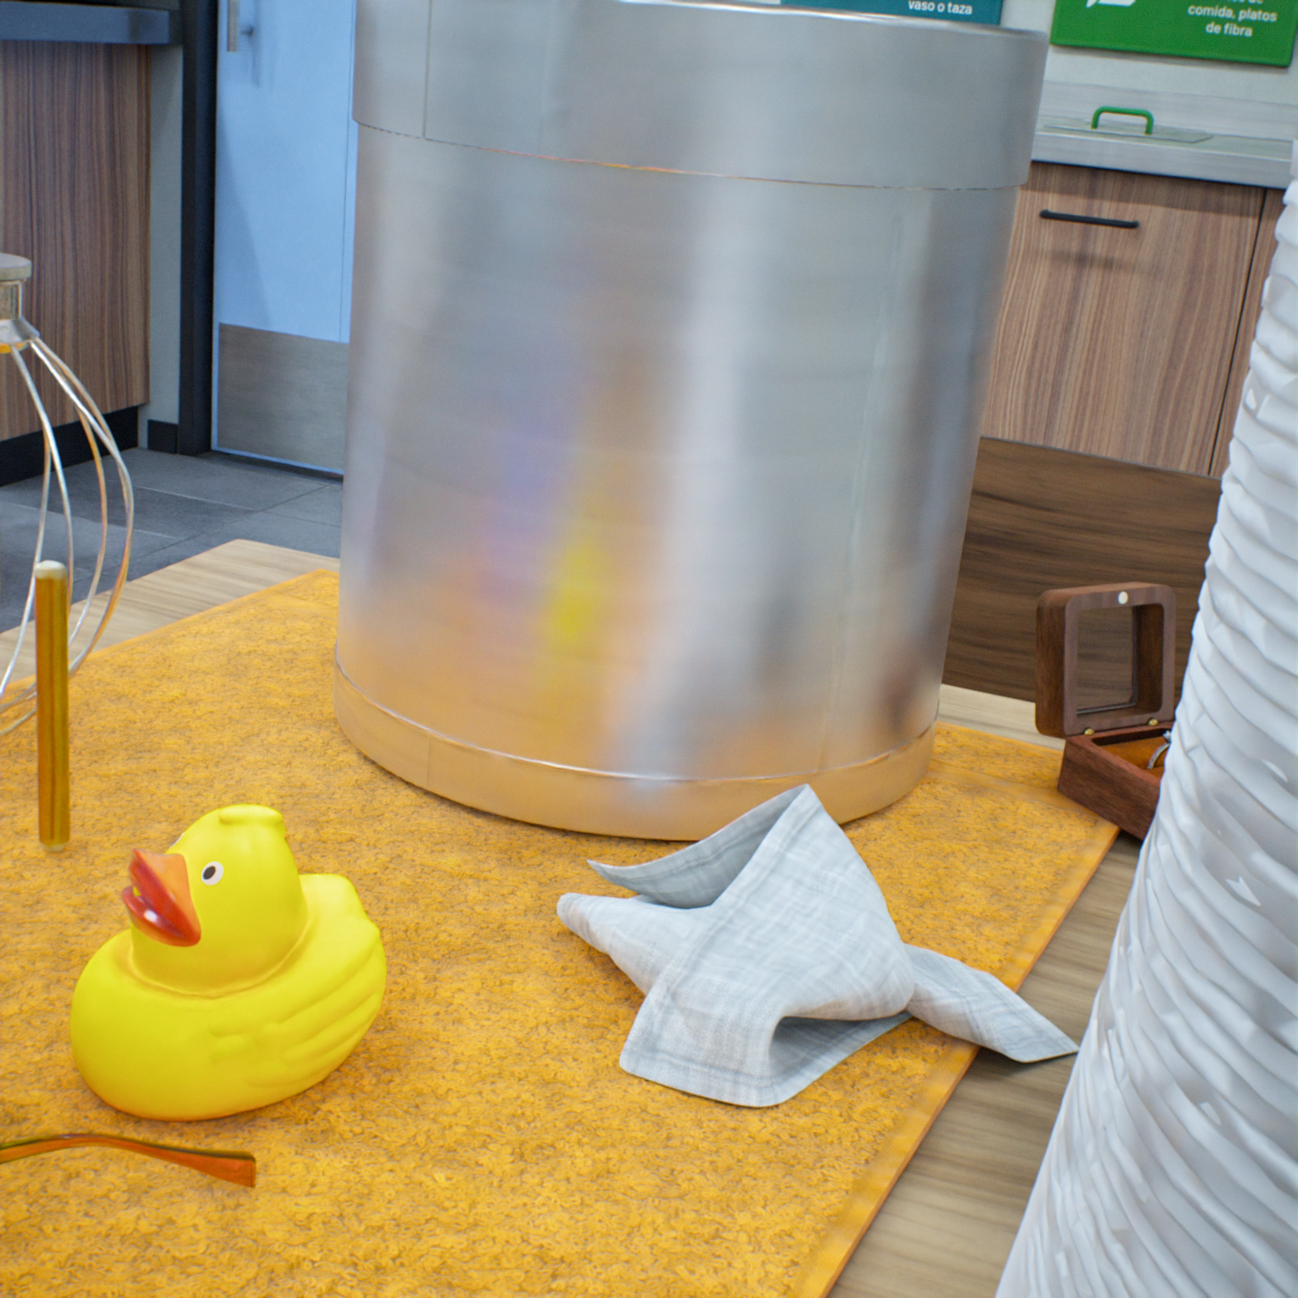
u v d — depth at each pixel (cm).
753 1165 48.0
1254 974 18.3
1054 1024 57.2
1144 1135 20.4
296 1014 47.4
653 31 56.3
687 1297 42.9
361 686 69.9
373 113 63.4
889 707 68.1
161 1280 41.8
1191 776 19.9
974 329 65.2
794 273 59.3
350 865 62.2
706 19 56.1
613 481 61.3
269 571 93.3
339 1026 48.3
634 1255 44.2
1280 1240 18.1
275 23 379.6
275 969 48.1
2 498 366.1
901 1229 46.7
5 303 63.1
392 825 65.5
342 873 61.6
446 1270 43.0
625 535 61.8
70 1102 47.9
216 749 70.5
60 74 360.7
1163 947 20.2
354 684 70.6
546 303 60.0
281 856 47.6
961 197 61.8
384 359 65.2
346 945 48.7
